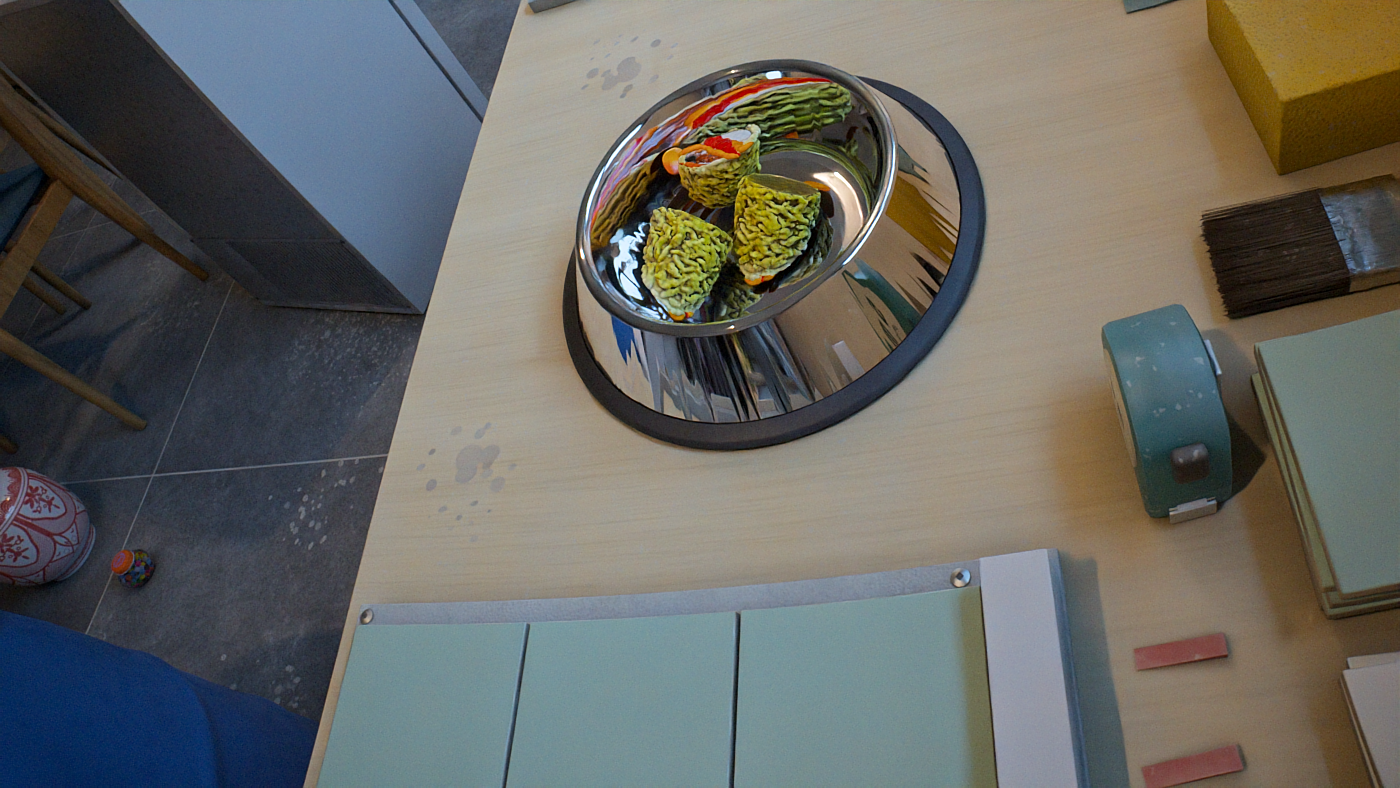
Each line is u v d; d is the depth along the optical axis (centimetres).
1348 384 33.4
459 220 65.1
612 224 54.4
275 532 153.6
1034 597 32.5
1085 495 38.4
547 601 42.2
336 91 160.8
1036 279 46.4
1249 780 29.2
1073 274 45.8
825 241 52.5
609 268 51.7
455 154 187.7
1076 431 40.4
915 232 47.0
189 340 198.7
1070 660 33.0
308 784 40.5
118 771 69.8
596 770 35.1
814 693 34.6
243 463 167.5
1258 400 36.9
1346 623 31.2
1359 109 41.8
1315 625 31.6
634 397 48.9
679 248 50.2
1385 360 33.4
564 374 52.8
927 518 40.2
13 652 70.4
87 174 219.4
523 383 53.3
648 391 47.9
